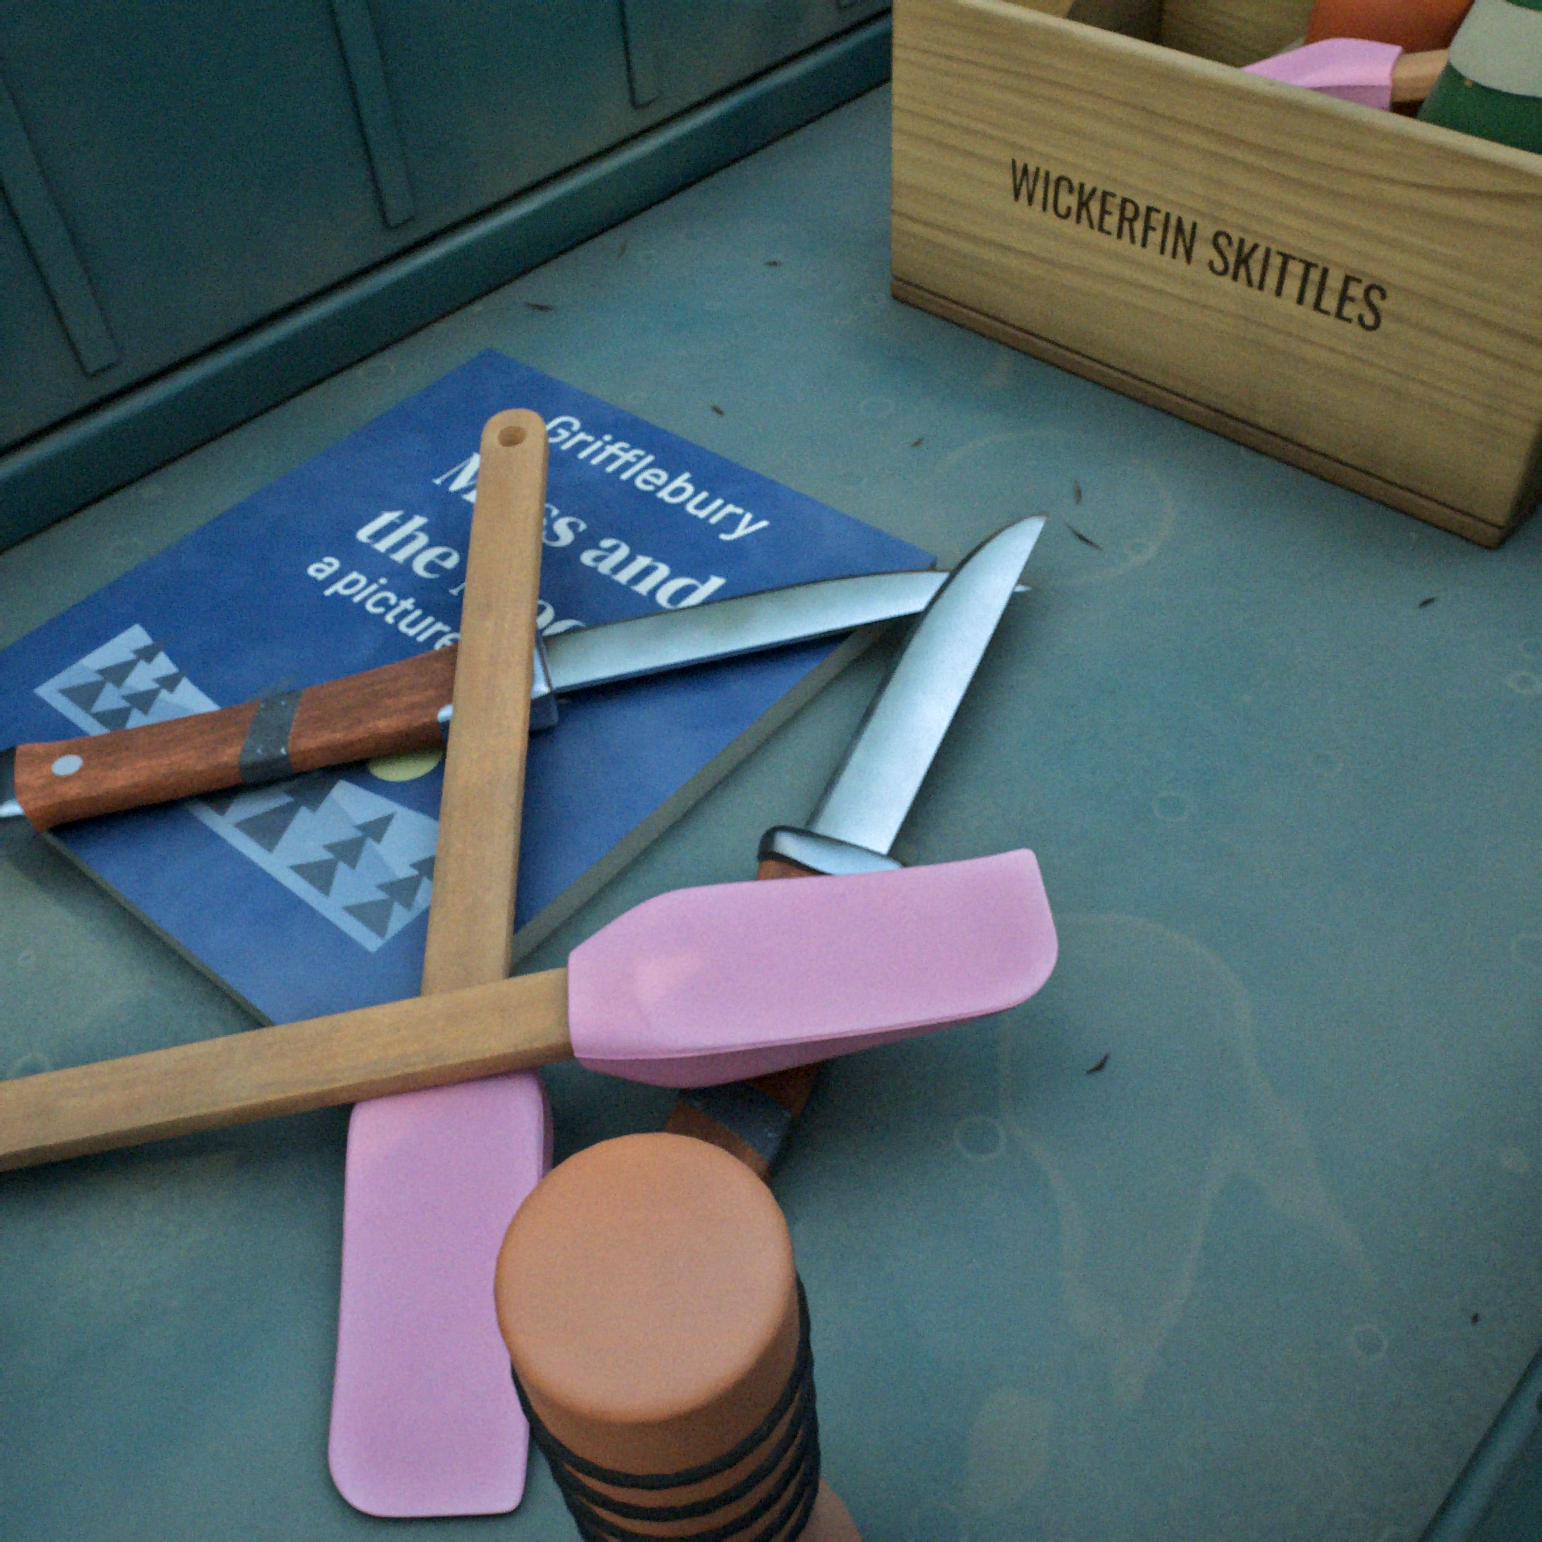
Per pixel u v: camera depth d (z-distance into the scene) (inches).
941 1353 11.70
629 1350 5.86
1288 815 15.11
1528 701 15.98
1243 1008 13.64
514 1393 11.44
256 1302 12.26
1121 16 22.20
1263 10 21.95
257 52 18.32
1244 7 22.11
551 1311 5.98
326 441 20.26
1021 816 15.28
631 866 15.10
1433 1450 11.05
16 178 16.93
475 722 14.72
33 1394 11.85
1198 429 19.46
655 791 15.17
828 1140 12.97
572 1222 6.23
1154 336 19.10
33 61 16.56
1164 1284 11.98
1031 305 20.19
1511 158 14.98
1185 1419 11.28
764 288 22.30
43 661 16.94
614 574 17.45
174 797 15.08
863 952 12.12
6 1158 12.53
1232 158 16.97
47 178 17.27
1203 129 17.01
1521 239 15.30
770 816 15.45
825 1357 11.73
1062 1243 12.25
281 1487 11.28
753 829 15.34
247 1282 12.38
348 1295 11.85
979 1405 11.43
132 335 18.93
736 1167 6.38
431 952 13.35
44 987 14.47
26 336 17.97
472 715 14.78
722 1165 6.38
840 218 23.57
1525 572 17.33
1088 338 19.85
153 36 17.35
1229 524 18.16
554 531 18.03
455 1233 12.03
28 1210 12.91
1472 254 15.73
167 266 18.82
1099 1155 12.75
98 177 17.68
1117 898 14.53
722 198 24.19
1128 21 22.40
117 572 18.62
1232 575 17.55
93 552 18.91
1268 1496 10.90
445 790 14.33
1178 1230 12.27
